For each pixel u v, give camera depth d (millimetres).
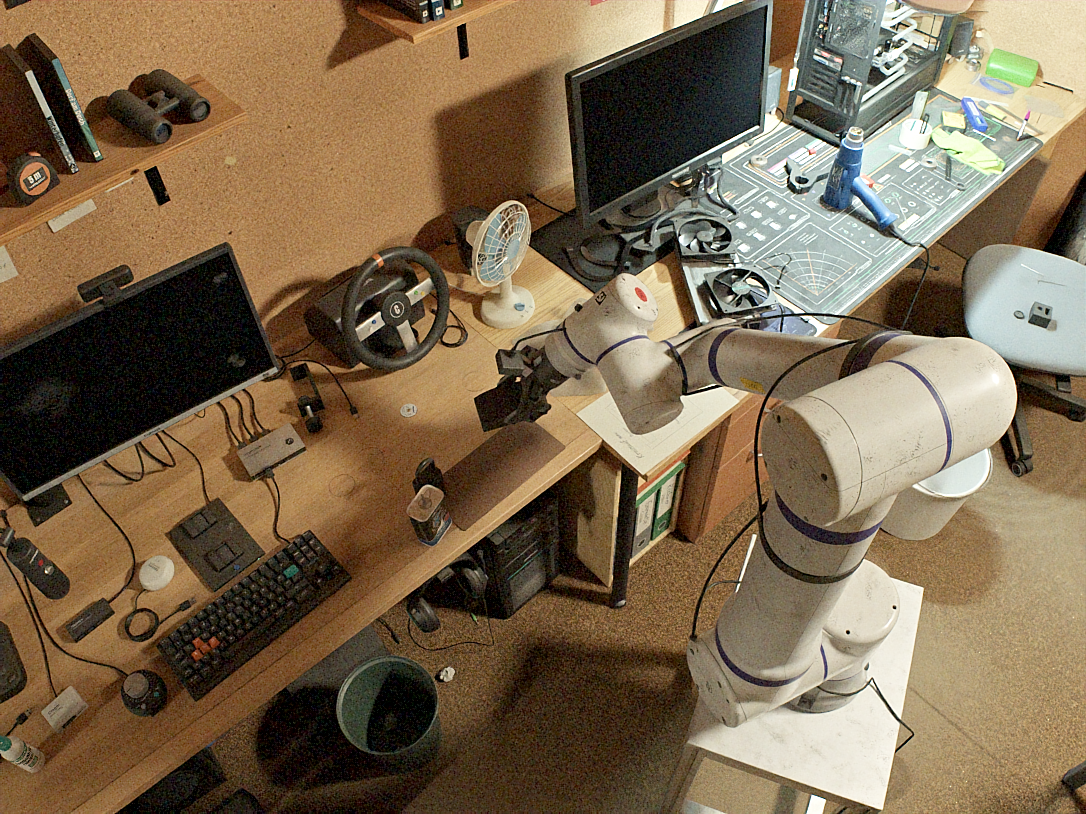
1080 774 1898
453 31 1811
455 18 1553
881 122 2452
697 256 2061
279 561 1584
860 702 1490
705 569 2400
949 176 2327
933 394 826
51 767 1358
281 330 1993
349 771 2063
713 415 1813
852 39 2303
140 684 1418
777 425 850
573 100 1687
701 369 1378
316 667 2192
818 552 931
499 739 2111
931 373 840
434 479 1633
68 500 1707
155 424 1521
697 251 2077
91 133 1264
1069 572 2342
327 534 1653
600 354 1398
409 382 1895
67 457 1443
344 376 1911
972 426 835
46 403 1345
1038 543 2408
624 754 2079
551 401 1850
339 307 1831
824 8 2176
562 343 1447
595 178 1858
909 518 2341
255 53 1523
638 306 1374
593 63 1684
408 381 1897
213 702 1439
